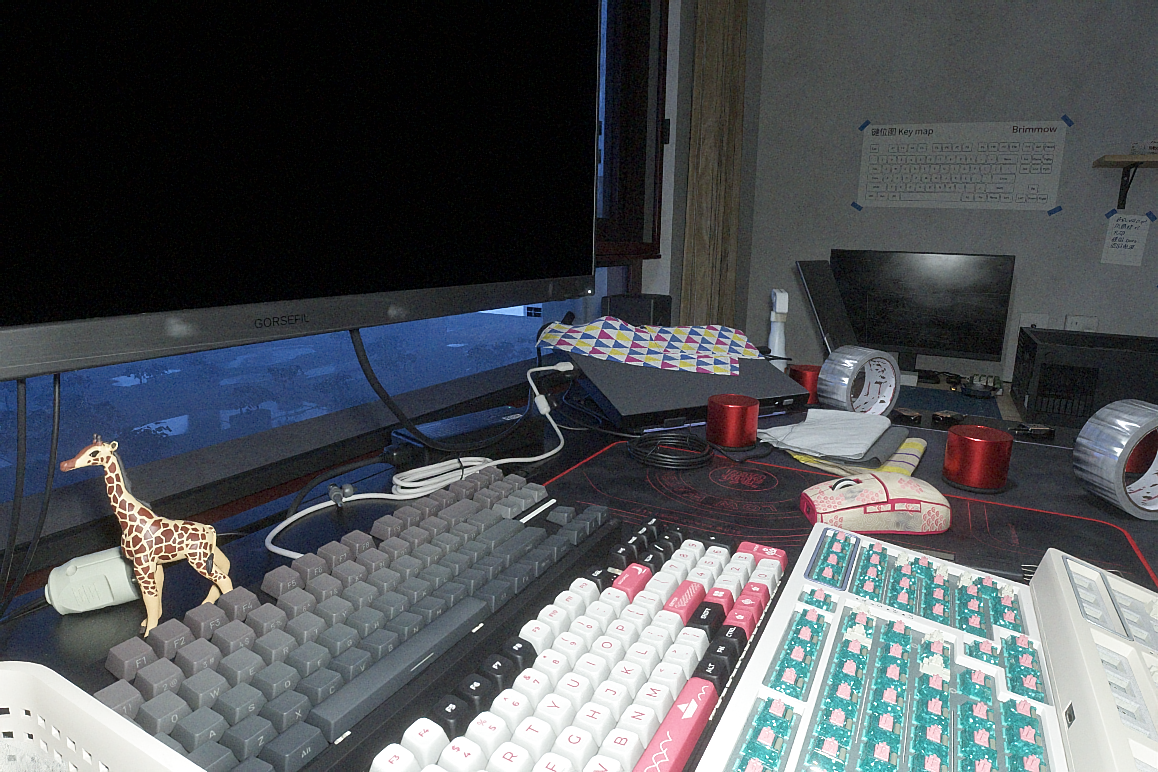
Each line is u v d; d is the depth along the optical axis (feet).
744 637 1.146
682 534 1.531
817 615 1.123
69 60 0.788
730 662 1.074
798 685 0.947
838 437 2.401
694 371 3.029
